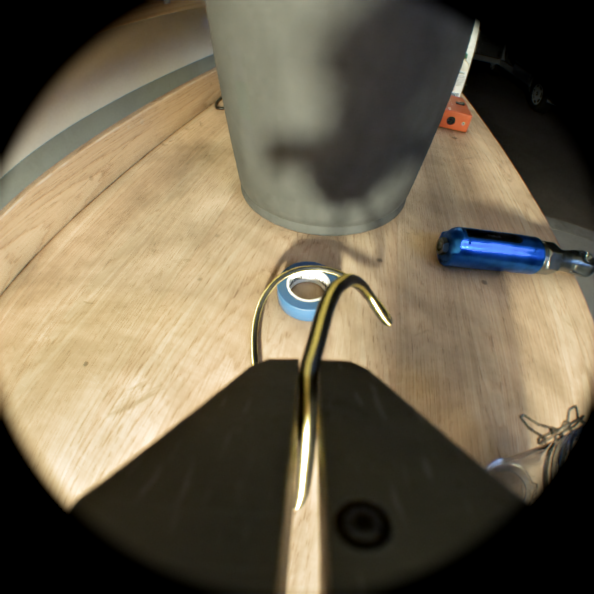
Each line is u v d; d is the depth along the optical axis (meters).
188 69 0.552
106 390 0.217
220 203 0.382
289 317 0.267
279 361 0.089
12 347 0.234
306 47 0.189
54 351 0.236
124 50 0.378
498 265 0.288
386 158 0.265
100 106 0.374
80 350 0.238
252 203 0.366
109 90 0.380
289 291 0.262
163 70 0.482
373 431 0.057
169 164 0.453
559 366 0.235
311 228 0.336
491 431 0.201
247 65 0.219
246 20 0.189
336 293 0.096
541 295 0.290
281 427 0.058
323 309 0.091
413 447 0.052
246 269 0.305
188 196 0.392
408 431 0.057
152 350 0.241
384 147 0.254
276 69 0.209
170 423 0.204
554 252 0.280
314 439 0.085
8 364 0.223
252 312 0.269
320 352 0.085
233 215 0.365
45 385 0.215
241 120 0.271
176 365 0.234
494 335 0.257
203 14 0.538
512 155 2.631
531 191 2.178
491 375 0.231
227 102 0.276
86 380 0.221
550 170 2.503
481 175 0.459
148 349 0.242
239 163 0.333
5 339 0.239
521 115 3.688
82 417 0.201
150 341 0.247
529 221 0.379
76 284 0.287
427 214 0.377
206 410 0.064
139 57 0.415
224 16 0.200
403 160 0.277
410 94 0.217
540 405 0.212
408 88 0.212
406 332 0.259
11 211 0.268
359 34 0.176
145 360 0.235
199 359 0.238
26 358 0.229
